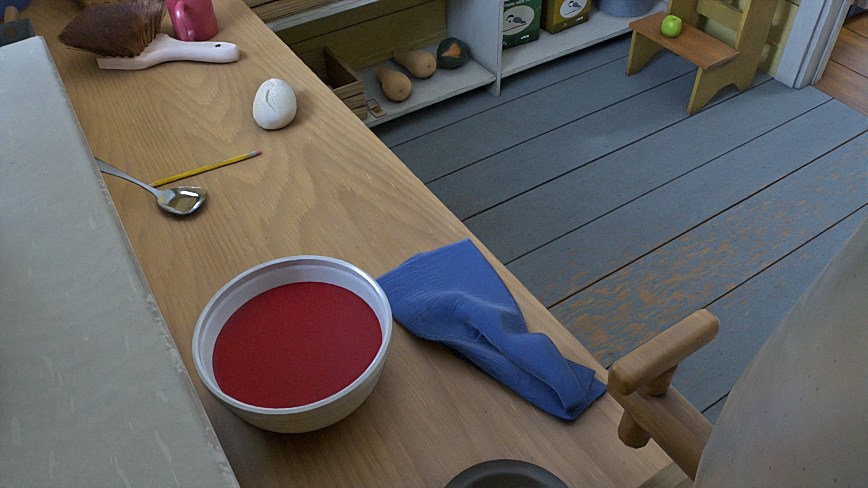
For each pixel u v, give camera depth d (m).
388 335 0.632
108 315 0.266
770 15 2.476
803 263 2.032
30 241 0.297
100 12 1.198
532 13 2.713
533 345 0.696
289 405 0.617
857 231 0.141
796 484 0.119
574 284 1.998
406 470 0.642
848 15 3.112
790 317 0.162
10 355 0.253
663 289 1.974
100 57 1.176
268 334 0.675
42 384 0.243
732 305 1.924
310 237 0.870
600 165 2.385
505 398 0.695
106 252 0.291
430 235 0.867
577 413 0.672
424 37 2.779
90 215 0.308
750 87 2.721
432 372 0.720
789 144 2.449
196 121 1.061
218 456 0.222
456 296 0.756
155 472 0.218
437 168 2.395
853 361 0.112
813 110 2.601
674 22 2.510
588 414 0.679
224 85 1.134
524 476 0.612
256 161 0.984
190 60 1.198
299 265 0.713
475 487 0.611
